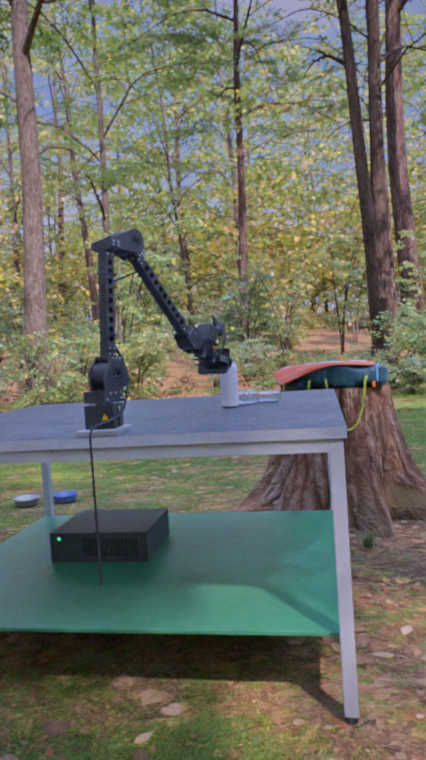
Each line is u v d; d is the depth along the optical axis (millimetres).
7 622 1816
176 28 23707
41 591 2045
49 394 12509
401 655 1917
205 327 2077
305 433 1555
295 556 2218
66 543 2322
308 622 1684
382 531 3095
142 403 2726
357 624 2144
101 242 1728
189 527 2678
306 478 3378
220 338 23115
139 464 5620
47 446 1680
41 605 1927
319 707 1672
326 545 2316
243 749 1519
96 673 1933
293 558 2199
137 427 1819
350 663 1580
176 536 2558
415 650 1938
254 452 1591
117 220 15661
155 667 1950
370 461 3274
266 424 1684
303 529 2537
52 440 1676
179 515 2887
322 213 41666
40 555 2428
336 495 1561
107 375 1681
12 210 40841
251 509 3603
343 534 1564
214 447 1609
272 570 2094
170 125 29855
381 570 2636
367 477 3239
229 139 36668
